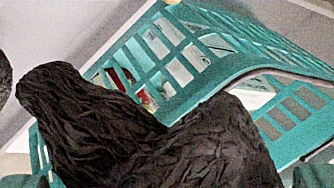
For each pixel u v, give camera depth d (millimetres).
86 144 151
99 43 396
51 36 395
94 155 151
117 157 153
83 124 155
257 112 880
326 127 810
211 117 142
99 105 157
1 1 350
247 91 709
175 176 130
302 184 145
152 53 684
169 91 875
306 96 895
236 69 558
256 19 862
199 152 134
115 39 391
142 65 851
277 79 938
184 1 715
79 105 157
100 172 152
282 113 920
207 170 134
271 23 887
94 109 156
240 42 645
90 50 402
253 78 745
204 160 134
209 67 599
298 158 844
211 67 597
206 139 136
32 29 381
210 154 136
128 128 155
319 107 876
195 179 133
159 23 759
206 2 781
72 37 404
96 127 154
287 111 849
